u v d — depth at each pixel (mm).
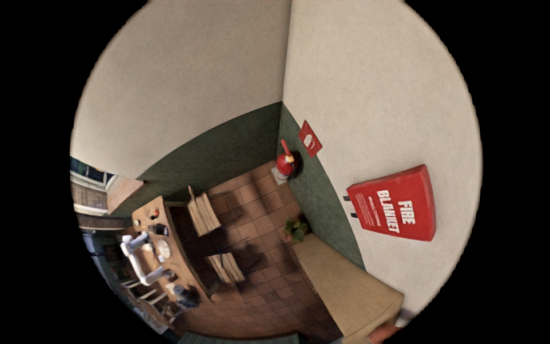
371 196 267
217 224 1070
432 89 53
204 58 262
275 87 547
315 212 985
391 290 168
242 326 847
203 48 226
